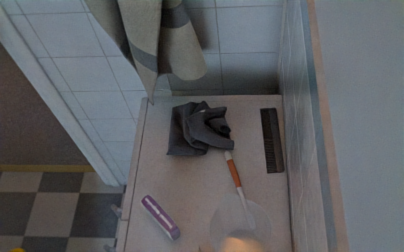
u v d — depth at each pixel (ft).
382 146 0.971
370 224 1.070
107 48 3.385
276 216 2.728
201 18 3.050
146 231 2.752
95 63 3.559
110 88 3.865
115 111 4.203
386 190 0.945
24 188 5.980
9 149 6.388
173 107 3.233
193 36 2.839
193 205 2.825
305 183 2.030
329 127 1.547
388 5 0.924
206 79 3.673
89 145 4.812
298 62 2.247
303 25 2.040
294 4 2.417
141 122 3.260
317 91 1.651
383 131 0.963
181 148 2.984
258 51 3.327
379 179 0.995
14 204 5.851
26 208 5.799
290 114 2.676
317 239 1.667
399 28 0.858
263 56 3.373
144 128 3.219
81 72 3.678
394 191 0.893
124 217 2.828
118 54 3.443
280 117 3.160
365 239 1.116
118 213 3.121
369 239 1.080
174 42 2.835
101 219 5.604
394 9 0.886
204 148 2.962
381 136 0.978
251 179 2.893
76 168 6.073
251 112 3.210
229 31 3.149
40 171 6.111
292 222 2.601
